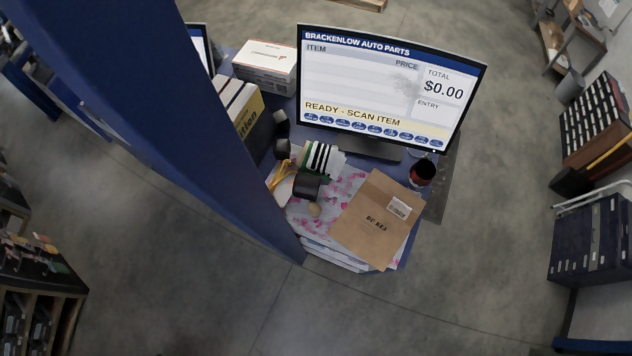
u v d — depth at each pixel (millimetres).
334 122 839
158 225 1861
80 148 2184
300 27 627
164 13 150
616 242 938
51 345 1144
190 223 1868
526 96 2299
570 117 1955
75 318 1456
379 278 1693
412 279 1678
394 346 1500
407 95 703
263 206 540
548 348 1323
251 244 1806
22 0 53
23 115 2535
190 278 1706
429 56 600
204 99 242
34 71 1314
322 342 1534
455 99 667
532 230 1748
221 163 322
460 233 1785
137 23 133
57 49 88
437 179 1954
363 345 1515
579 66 2123
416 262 1723
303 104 814
